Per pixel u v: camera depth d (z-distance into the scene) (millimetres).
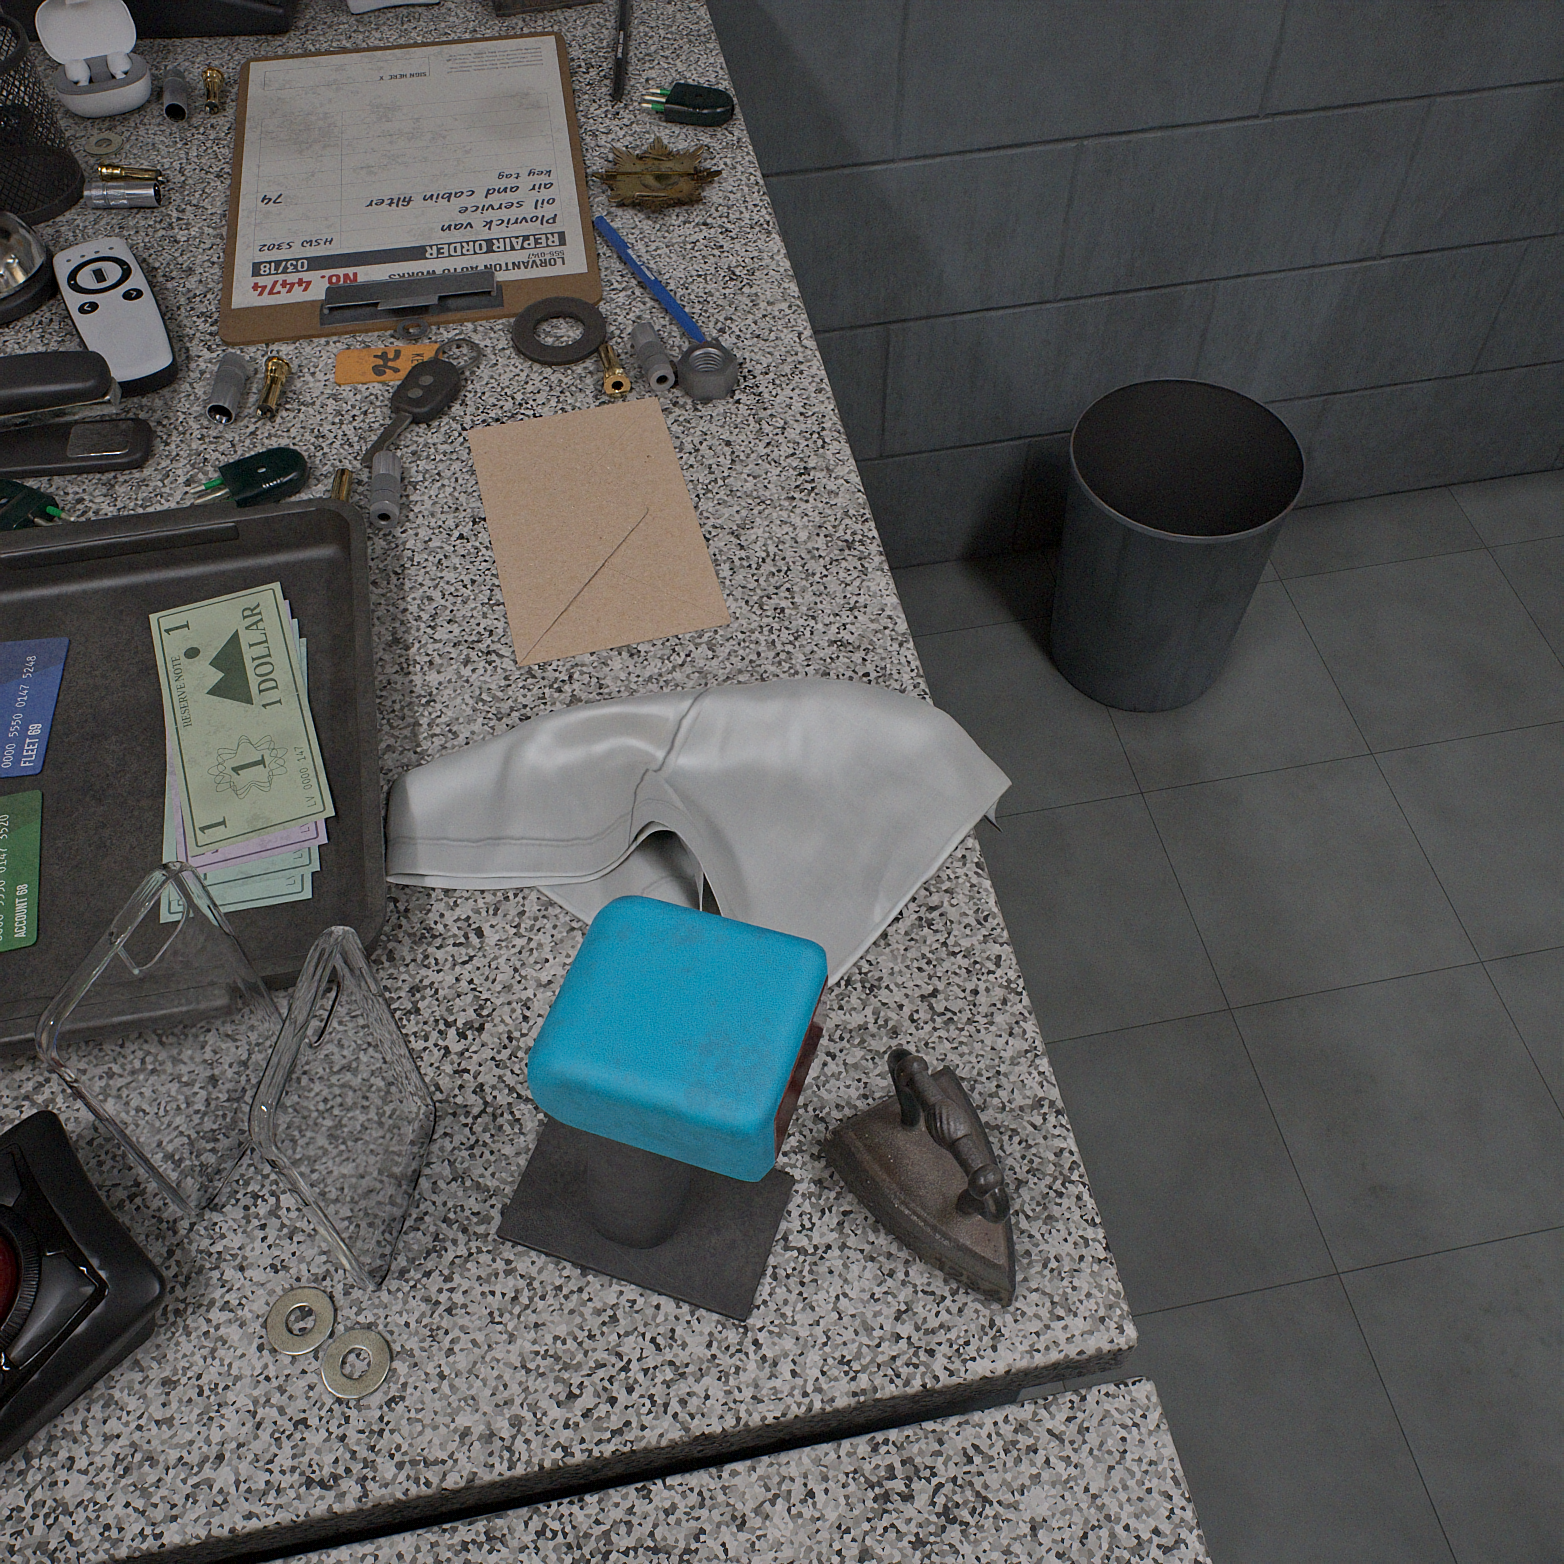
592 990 445
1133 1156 1614
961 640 2033
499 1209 600
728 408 872
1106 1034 1696
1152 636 1832
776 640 770
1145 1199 1586
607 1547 529
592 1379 562
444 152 1015
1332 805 1875
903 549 2079
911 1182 580
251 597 780
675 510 823
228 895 679
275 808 704
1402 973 1739
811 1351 568
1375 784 1893
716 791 710
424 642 771
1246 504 1890
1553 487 2195
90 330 882
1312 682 1988
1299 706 1965
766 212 981
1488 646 2022
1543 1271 1541
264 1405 557
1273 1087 1659
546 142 1021
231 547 791
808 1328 572
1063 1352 567
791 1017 437
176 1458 547
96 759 725
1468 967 1743
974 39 1516
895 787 711
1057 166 1650
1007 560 2117
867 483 1968
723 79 1072
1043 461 1999
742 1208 595
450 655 766
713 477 839
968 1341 569
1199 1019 1707
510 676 757
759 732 718
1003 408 1911
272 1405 557
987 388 1880
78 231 972
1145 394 1840
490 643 770
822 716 720
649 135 1032
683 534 812
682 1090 425
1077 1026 1702
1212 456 1893
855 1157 589
